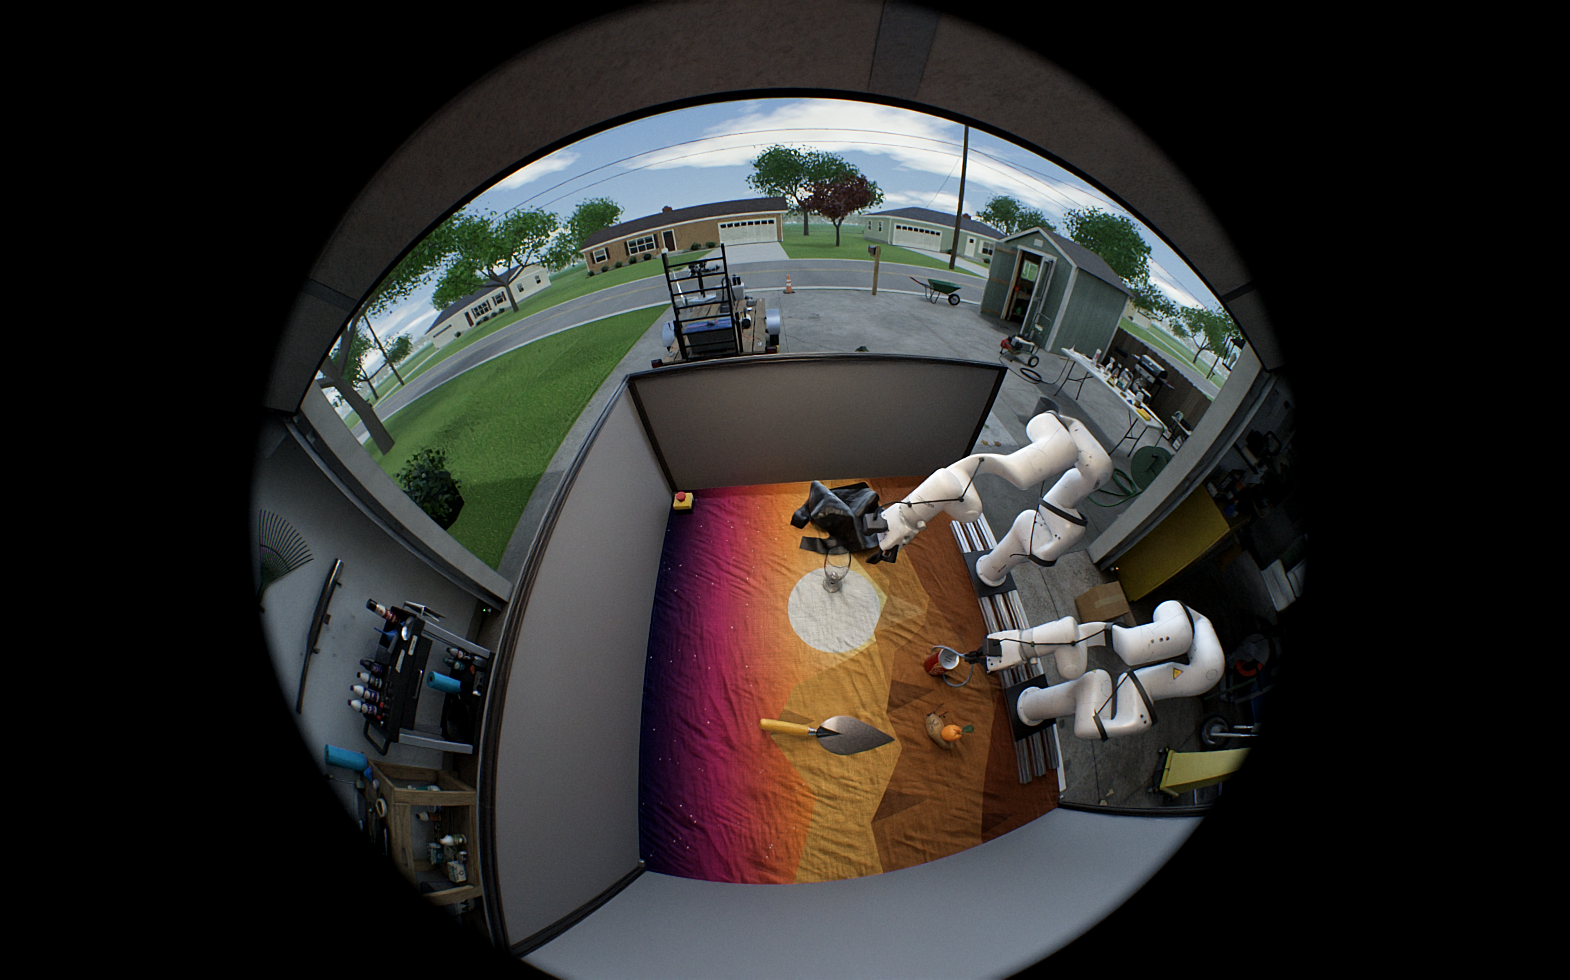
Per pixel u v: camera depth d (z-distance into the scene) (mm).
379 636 769
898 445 1140
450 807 630
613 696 629
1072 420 514
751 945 186
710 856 476
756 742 697
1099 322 3785
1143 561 1373
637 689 757
